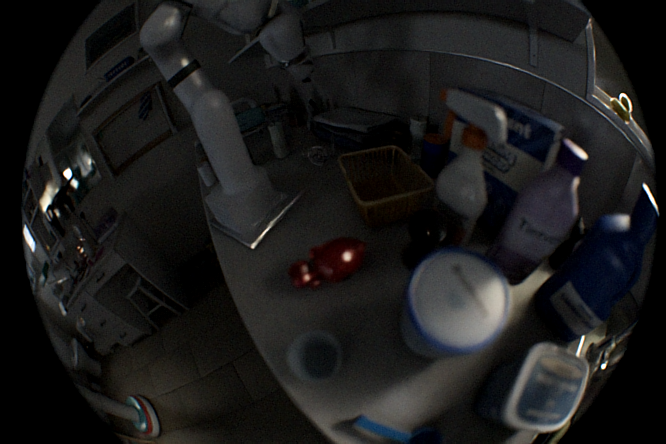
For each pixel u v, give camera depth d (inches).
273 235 15.34
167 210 43.33
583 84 4.07
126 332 27.39
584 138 6.36
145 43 4.59
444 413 5.12
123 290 29.44
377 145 22.36
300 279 10.35
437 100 17.84
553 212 5.31
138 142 29.94
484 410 3.81
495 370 5.58
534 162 7.18
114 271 23.52
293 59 12.72
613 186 4.37
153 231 41.91
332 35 22.23
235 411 24.32
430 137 16.22
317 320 10.18
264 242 14.90
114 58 12.87
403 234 13.85
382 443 4.53
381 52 19.03
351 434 5.17
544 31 4.39
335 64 25.78
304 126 33.07
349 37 20.98
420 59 16.16
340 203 17.09
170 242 47.34
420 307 6.29
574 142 7.54
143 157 32.62
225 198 14.21
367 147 21.29
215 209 14.72
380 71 21.04
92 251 21.82
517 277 8.48
